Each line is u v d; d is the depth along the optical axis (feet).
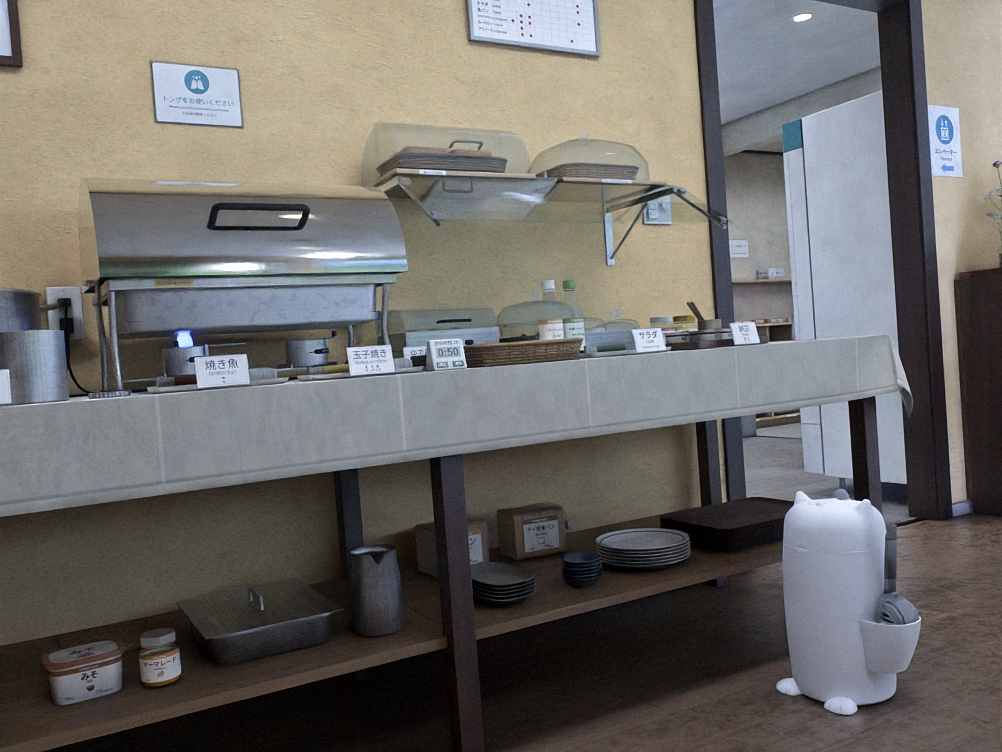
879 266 12.711
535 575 6.984
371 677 7.331
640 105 9.248
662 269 9.364
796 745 5.586
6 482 4.234
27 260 6.411
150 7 6.855
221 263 5.487
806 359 6.983
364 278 6.050
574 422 5.875
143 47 6.826
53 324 6.403
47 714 4.787
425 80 8.017
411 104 7.944
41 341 4.726
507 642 7.996
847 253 13.171
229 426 4.759
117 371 5.417
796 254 14.012
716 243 9.689
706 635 7.785
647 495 9.220
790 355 6.898
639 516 9.163
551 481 8.630
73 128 6.574
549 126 8.678
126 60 6.763
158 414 4.579
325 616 5.636
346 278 5.985
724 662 7.105
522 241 8.505
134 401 4.523
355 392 5.116
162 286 5.397
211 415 4.712
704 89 9.634
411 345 6.948
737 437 9.803
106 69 6.692
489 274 8.319
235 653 5.360
